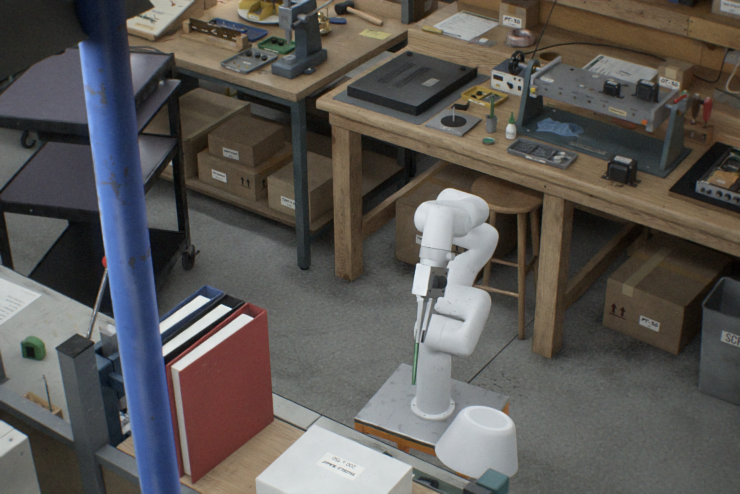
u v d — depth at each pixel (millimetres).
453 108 4966
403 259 5834
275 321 5462
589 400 4993
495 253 5776
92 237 5671
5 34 601
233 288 5673
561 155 4735
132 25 5786
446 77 5256
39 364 3741
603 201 4665
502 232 5773
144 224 696
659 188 4575
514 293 5254
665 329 5205
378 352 5274
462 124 4973
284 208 5851
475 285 5309
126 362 737
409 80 5236
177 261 5860
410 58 5418
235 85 5506
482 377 5127
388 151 6720
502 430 2927
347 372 5165
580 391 5041
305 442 2634
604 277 5715
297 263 5836
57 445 2836
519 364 5194
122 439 3346
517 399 5007
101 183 673
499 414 3000
